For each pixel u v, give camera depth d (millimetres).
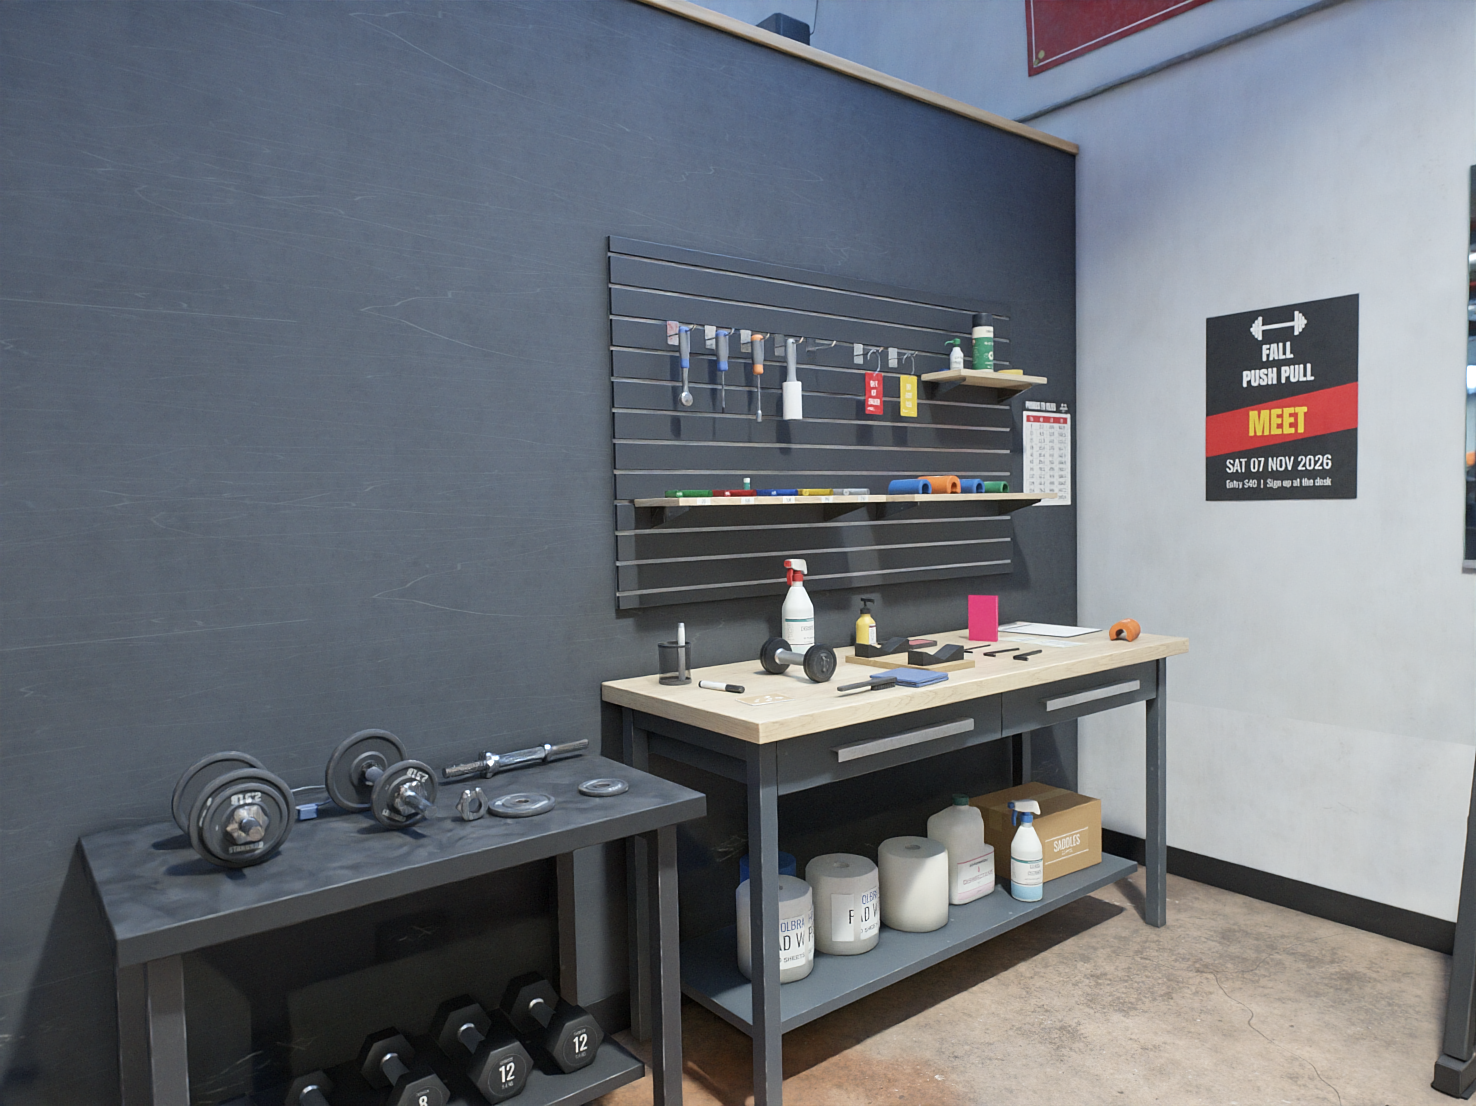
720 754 2218
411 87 2122
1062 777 3695
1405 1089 2197
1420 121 2790
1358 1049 2358
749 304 2701
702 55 2592
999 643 2971
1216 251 3255
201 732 1904
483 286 2234
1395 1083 2220
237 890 1506
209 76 1883
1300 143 3038
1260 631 3201
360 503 2078
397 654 2135
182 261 1863
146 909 1440
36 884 1748
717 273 2616
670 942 1974
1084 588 3699
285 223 1973
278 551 1981
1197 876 3402
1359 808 2996
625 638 2492
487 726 2268
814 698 2189
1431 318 2791
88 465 1780
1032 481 3527
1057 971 2779
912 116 3095
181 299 1864
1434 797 2840
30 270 1720
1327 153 2981
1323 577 3045
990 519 3376
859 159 2957
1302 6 3016
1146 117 3422
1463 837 2789
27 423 1723
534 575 2332
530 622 2328
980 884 2824
